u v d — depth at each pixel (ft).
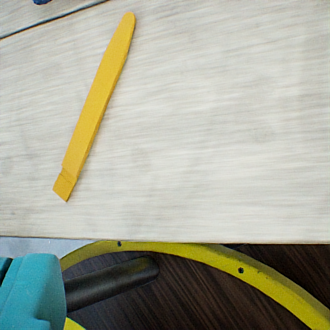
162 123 0.967
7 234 1.248
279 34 0.826
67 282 1.456
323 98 0.791
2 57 1.227
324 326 1.430
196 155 0.928
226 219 0.900
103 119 1.049
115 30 1.020
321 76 0.790
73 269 1.987
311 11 0.793
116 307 1.871
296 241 0.828
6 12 1.212
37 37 1.152
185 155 0.941
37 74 1.156
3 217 1.253
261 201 0.860
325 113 0.790
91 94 1.044
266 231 0.857
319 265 2.202
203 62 0.910
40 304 0.391
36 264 0.433
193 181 0.934
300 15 0.804
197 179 0.929
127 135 1.015
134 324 1.827
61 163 1.124
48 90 1.138
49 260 0.445
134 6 0.991
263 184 0.857
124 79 1.013
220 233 0.908
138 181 1.005
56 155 1.132
